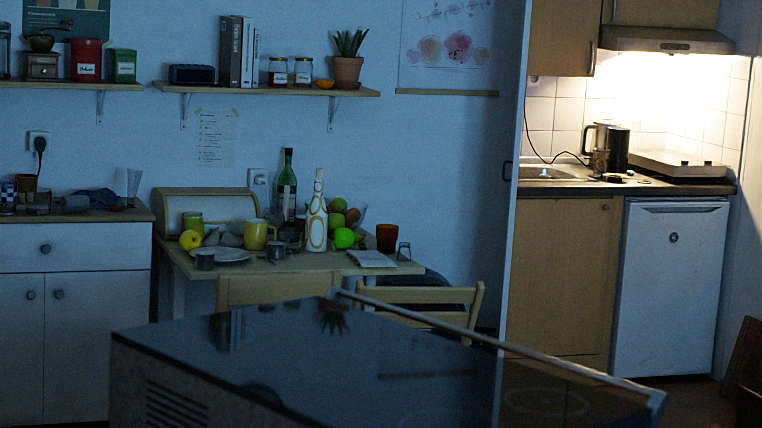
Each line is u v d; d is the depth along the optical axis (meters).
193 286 4.868
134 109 4.665
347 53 4.762
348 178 5.002
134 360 2.789
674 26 5.687
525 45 4.608
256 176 4.813
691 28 5.721
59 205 4.469
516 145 4.673
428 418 2.415
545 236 5.393
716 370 5.820
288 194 4.722
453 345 2.895
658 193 5.521
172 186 4.767
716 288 5.726
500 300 5.221
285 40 4.810
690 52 5.578
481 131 5.160
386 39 4.947
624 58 6.013
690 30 5.701
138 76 4.647
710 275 5.701
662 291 5.630
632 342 5.626
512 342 5.435
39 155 4.516
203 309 4.899
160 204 4.612
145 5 4.608
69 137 4.604
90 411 4.461
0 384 4.335
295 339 2.866
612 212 5.501
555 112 5.942
